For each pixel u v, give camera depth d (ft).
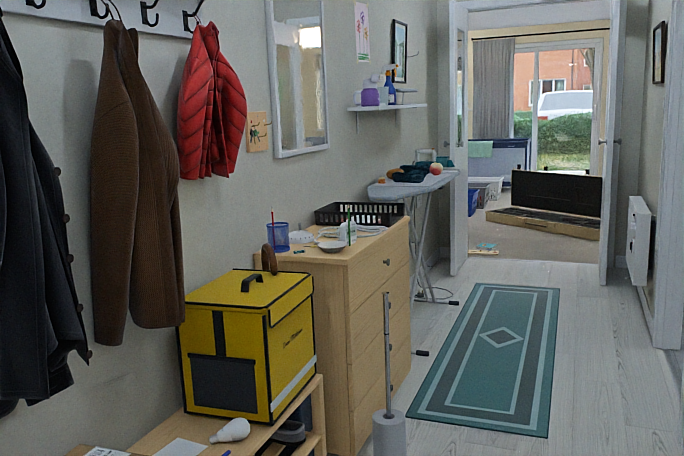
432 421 8.201
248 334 5.251
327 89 9.052
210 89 5.582
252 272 6.309
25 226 3.569
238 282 5.964
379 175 11.554
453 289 13.945
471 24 26.903
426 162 12.006
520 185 21.889
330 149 9.247
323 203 9.072
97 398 4.893
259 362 5.274
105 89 4.488
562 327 11.372
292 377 5.779
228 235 6.637
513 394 8.831
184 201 5.874
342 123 9.670
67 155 4.515
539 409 8.375
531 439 7.682
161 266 4.800
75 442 4.693
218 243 6.458
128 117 4.489
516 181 22.016
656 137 11.322
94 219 4.608
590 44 27.737
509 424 8.021
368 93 9.730
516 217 20.453
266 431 5.334
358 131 10.330
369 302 7.427
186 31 5.703
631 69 14.165
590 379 9.241
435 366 9.875
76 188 4.607
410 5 13.139
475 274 15.075
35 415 4.332
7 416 4.117
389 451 6.942
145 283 4.772
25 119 3.629
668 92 9.839
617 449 7.388
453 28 13.738
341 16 9.462
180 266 5.130
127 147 4.495
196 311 5.376
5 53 3.417
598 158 28.578
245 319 5.229
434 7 15.216
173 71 5.643
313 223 8.757
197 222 6.088
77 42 4.563
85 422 4.782
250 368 5.294
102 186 4.550
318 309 6.928
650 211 11.801
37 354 3.609
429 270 15.606
